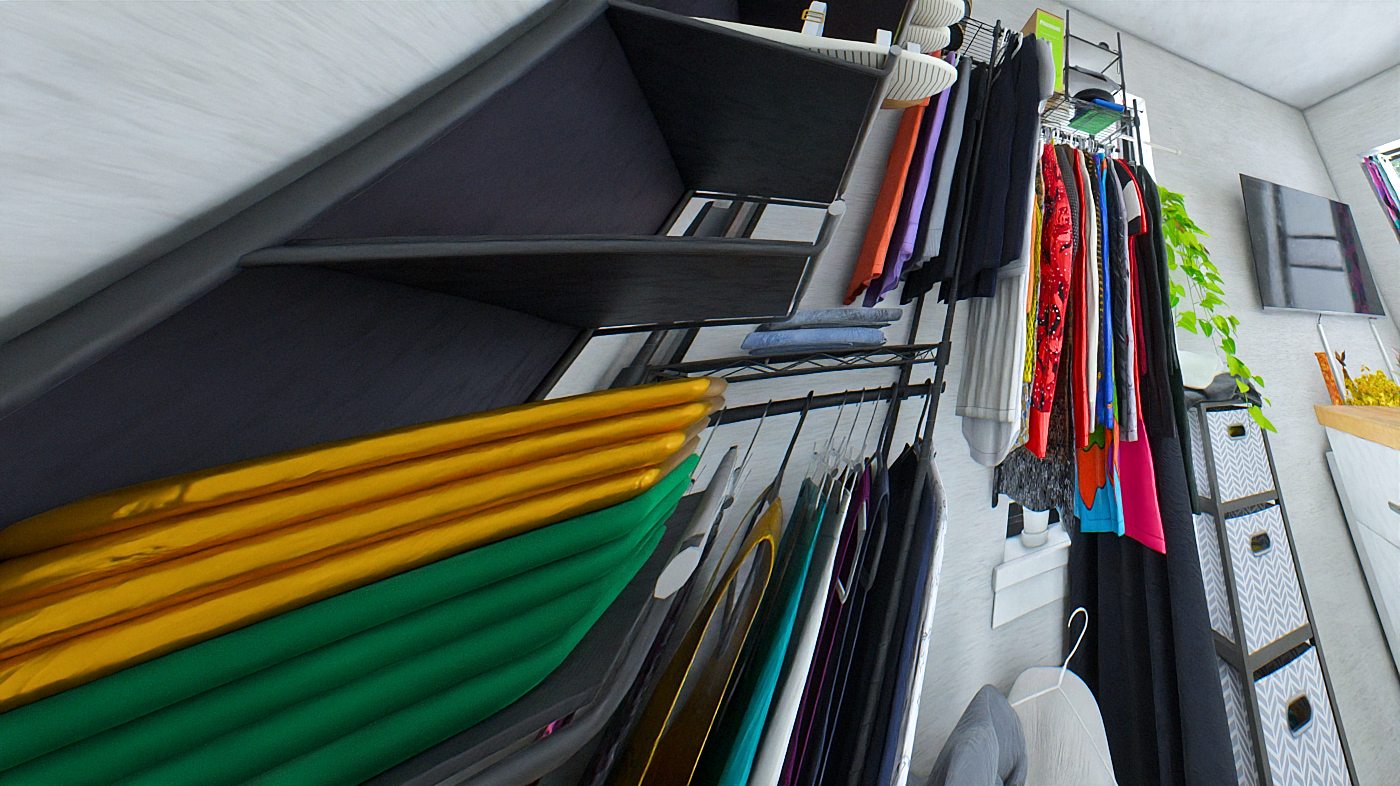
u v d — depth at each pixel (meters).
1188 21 2.640
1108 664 0.976
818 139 0.492
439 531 0.207
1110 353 1.019
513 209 0.319
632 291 0.365
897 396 0.925
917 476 0.766
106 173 0.184
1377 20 2.706
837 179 0.596
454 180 0.270
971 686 0.981
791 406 0.834
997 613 1.034
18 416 0.195
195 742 0.185
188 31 0.180
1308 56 3.008
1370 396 1.796
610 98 0.359
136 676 0.185
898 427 1.085
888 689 0.663
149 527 0.194
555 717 0.193
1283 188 2.545
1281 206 2.449
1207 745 0.777
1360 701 1.444
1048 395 0.884
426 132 0.234
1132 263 1.178
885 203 1.020
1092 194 1.236
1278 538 1.215
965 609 1.017
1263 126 3.113
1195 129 2.569
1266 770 0.974
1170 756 0.817
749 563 0.892
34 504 0.213
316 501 0.202
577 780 0.766
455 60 0.250
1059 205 1.089
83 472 0.217
